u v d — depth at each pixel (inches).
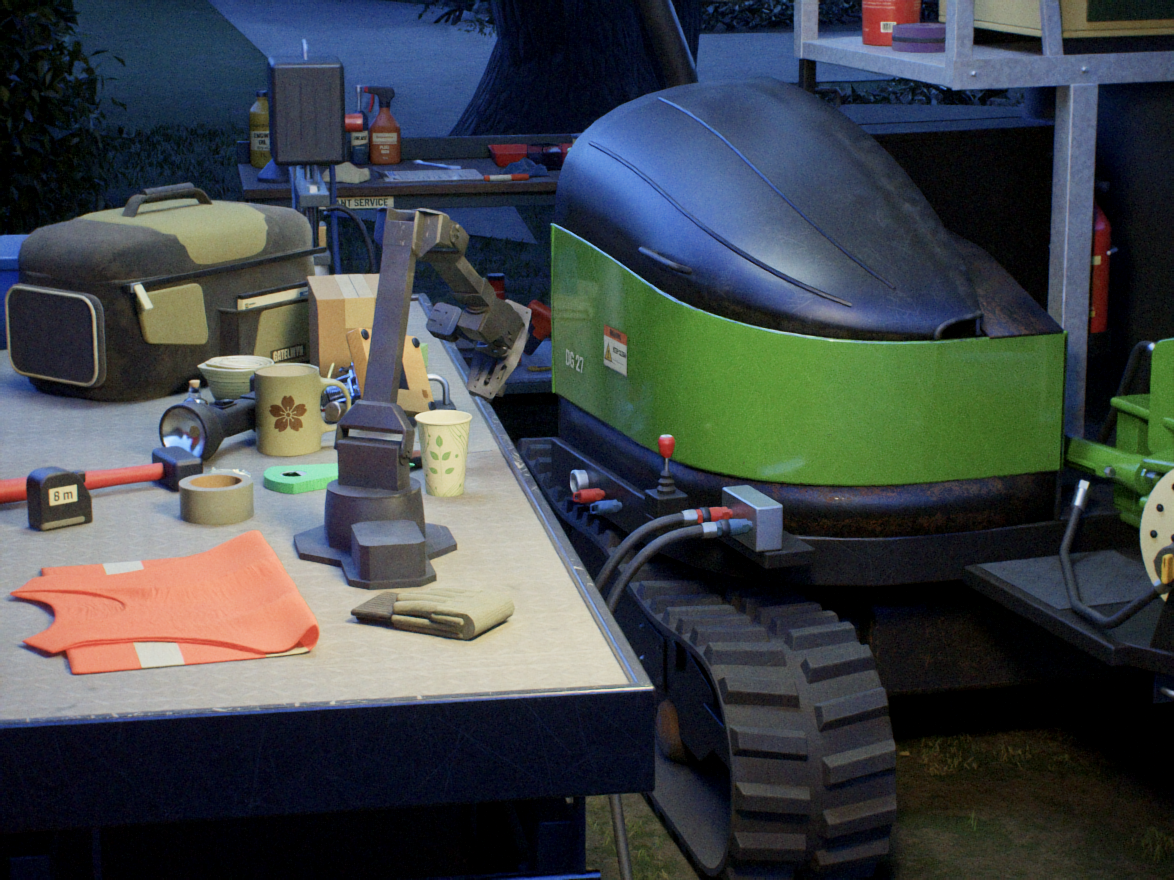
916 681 201.00
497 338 143.05
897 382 185.95
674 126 204.98
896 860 189.75
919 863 189.19
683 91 213.25
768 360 186.79
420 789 108.28
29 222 384.94
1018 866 188.61
